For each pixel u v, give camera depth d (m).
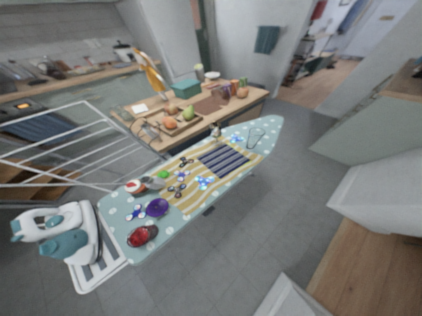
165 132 0.595
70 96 1.232
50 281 0.898
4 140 0.660
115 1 1.206
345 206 0.994
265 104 2.313
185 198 0.427
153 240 0.355
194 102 0.791
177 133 0.590
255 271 0.887
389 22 3.116
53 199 1.232
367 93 1.542
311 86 2.706
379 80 1.401
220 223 1.090
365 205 0.842
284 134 1.777
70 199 1.287
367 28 3.371
